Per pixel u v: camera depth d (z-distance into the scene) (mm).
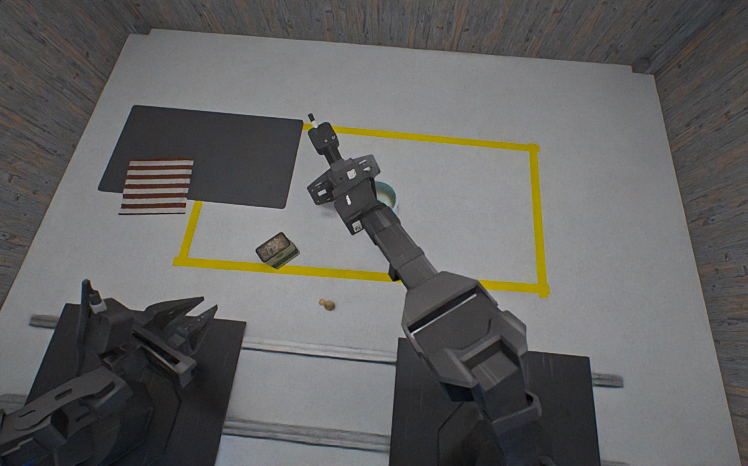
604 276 664
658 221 704
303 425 575
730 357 592
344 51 857
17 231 654
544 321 635
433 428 551
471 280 339
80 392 333
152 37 870
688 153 716
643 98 811
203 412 558
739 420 568
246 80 824
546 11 731
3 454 296
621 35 769
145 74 829
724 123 643
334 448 564
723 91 651
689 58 736
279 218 703
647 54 810
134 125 775
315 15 797
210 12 818
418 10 758
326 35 849
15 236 652
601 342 622
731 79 637
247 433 553
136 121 778
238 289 652
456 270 667
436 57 852
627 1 693
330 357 612
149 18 853
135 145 757
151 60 844
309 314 637
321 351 597
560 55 838
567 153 759
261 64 842
